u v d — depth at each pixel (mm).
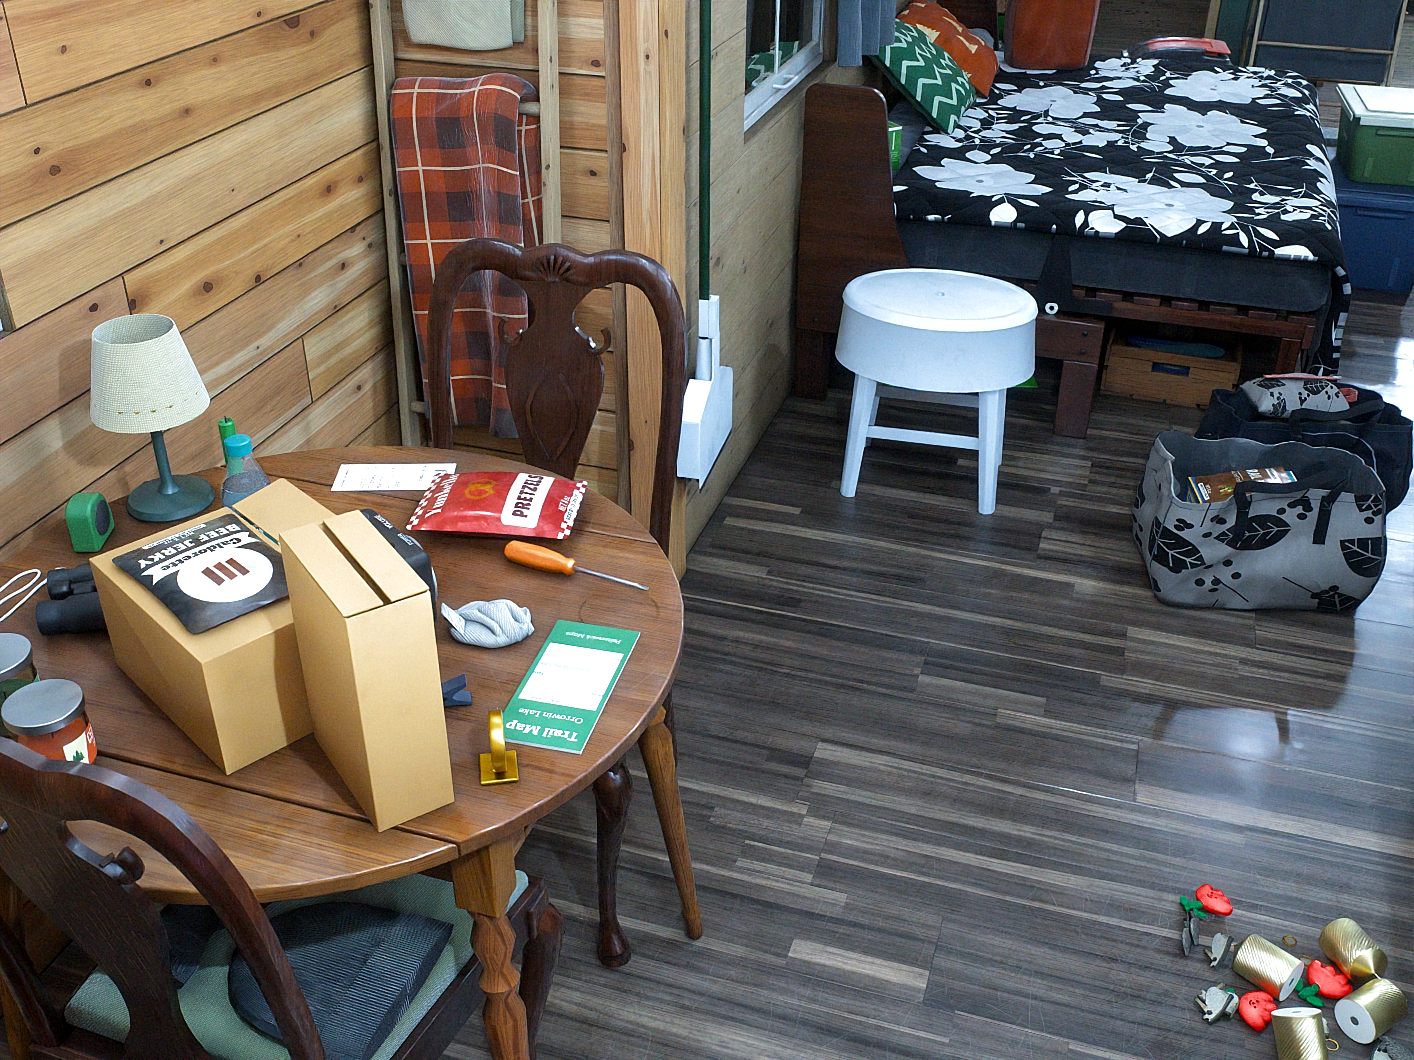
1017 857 2419
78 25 1935
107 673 1638
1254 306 3522
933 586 3144
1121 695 2808
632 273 2130
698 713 2753
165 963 1332
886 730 2711
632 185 2659
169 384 1838
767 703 2781
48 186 1932
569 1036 2094
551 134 2589
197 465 2358
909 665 2891
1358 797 2553
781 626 3008
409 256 2742
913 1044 2085
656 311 2143
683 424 2903
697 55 2725
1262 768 2621
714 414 3018
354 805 1449
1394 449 3254
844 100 3486
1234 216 3522
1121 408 3921
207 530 1597
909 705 2778
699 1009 2139
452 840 1408
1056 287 3610
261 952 1201
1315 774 2607
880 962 2219
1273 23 5992
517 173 2606
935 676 2859
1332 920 2297
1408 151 4541
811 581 3159
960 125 4227
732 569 3199
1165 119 4333
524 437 2264
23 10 1838
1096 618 3039
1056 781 2587
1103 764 2629
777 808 2522
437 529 1867
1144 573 3194
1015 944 2252
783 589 3130
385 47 2626
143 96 2083
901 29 4233
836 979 2190
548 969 1806
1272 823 2494
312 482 2035
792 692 2812
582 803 2531
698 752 2653
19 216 1891
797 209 3722
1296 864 2407
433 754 1410
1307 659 2915
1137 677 2860
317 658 1416
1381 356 4238
